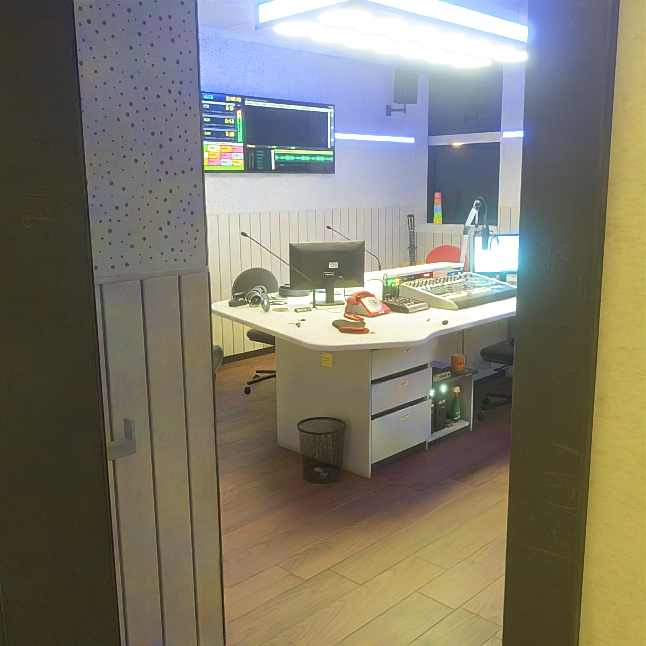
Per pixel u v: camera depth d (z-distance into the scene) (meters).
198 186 1.962
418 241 7.935
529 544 0.457
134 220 1.835
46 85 1.174
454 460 4.020
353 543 3.102
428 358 4.035
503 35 4.557
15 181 1.158
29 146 1.167
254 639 2.453
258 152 6.131
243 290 5.380
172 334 1.960
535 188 0.418
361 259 4.706
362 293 4.335
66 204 1.224
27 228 1.181
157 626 2.050
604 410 0.421
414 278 5.098
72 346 1.265
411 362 3.925
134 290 1.859
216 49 5.794
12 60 1.131
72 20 1.191
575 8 0.387
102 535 1.357
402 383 3.890
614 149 0.395
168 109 1.865
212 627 2.201
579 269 0.407
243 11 4.951
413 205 7.880
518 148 6.931
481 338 5.403
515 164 6.978
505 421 4.668
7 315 1.176
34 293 1.204
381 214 7.514
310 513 3.390
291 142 6.384
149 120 1.829
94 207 1.753
